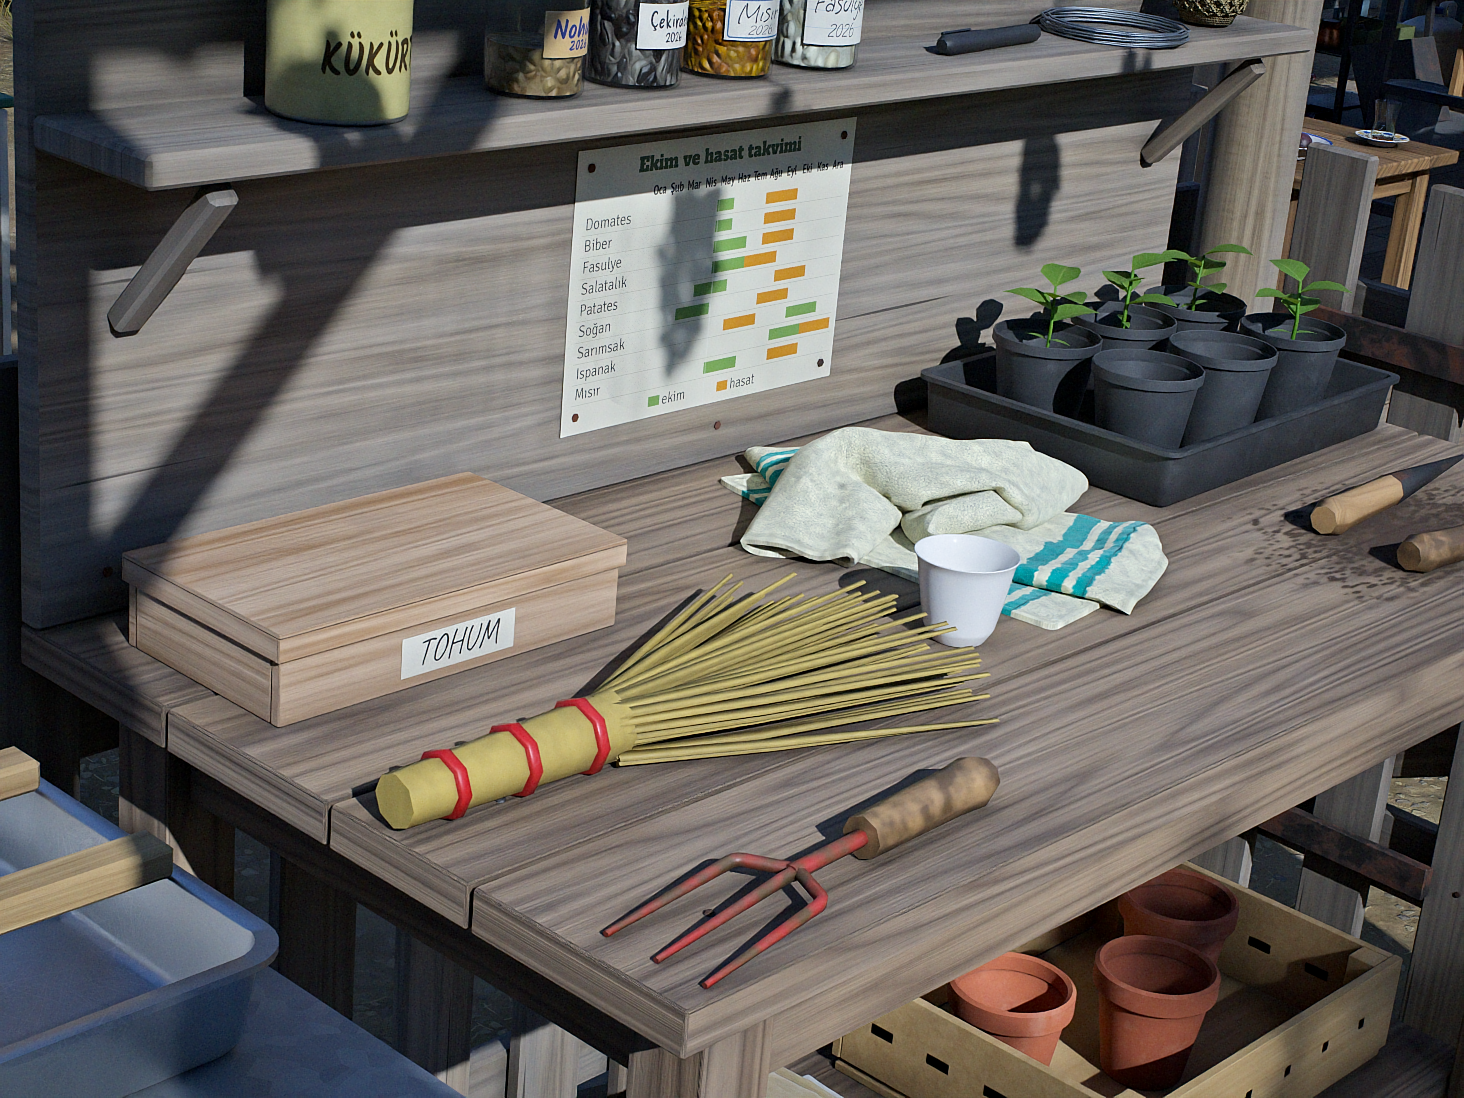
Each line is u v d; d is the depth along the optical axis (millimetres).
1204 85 2502
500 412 1786
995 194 2133
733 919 1295
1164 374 2051
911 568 1777
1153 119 2272
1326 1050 2137
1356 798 2671
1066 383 2054
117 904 1245
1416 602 1815
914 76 1824
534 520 1642
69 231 1482
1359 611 1788
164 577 1502
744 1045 1304
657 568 1748
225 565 1523
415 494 1668
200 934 1200
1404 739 1827
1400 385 2537
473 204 1706
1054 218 2207
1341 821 2690
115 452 1555
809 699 1494
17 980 1214
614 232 1813
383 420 1707
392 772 1345
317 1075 1165
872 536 1788
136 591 1533
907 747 1509
